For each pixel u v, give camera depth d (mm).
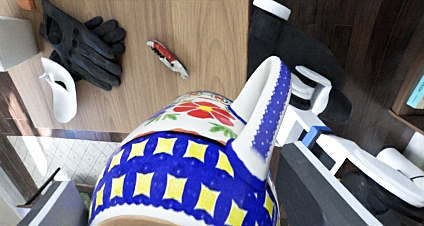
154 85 469
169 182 56
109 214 55
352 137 1352
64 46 404
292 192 64
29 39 421
